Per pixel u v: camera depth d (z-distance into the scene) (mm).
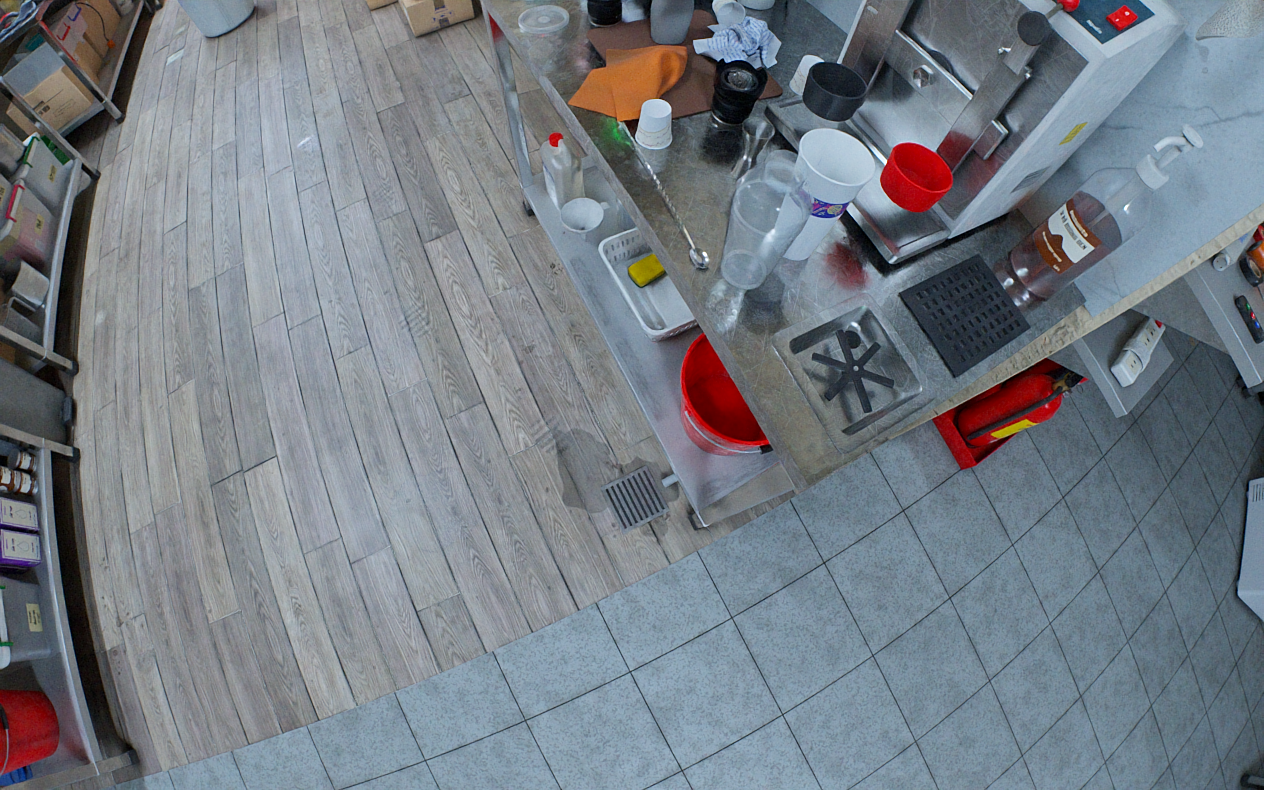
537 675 1172
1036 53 387
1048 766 1051
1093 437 1404
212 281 1541
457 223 1614
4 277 1170
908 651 1192
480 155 1721
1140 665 1134
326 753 1072
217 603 1187
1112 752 1043
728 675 1179
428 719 1123
